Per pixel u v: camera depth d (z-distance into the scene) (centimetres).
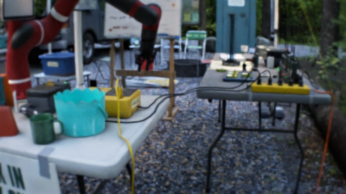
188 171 227.1
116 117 116.3
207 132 307.8
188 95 452.2
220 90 161.3
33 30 133.5
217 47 841.9
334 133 234.6
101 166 78.5
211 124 329.7
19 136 94.4
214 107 391.4
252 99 156.6
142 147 268.8
